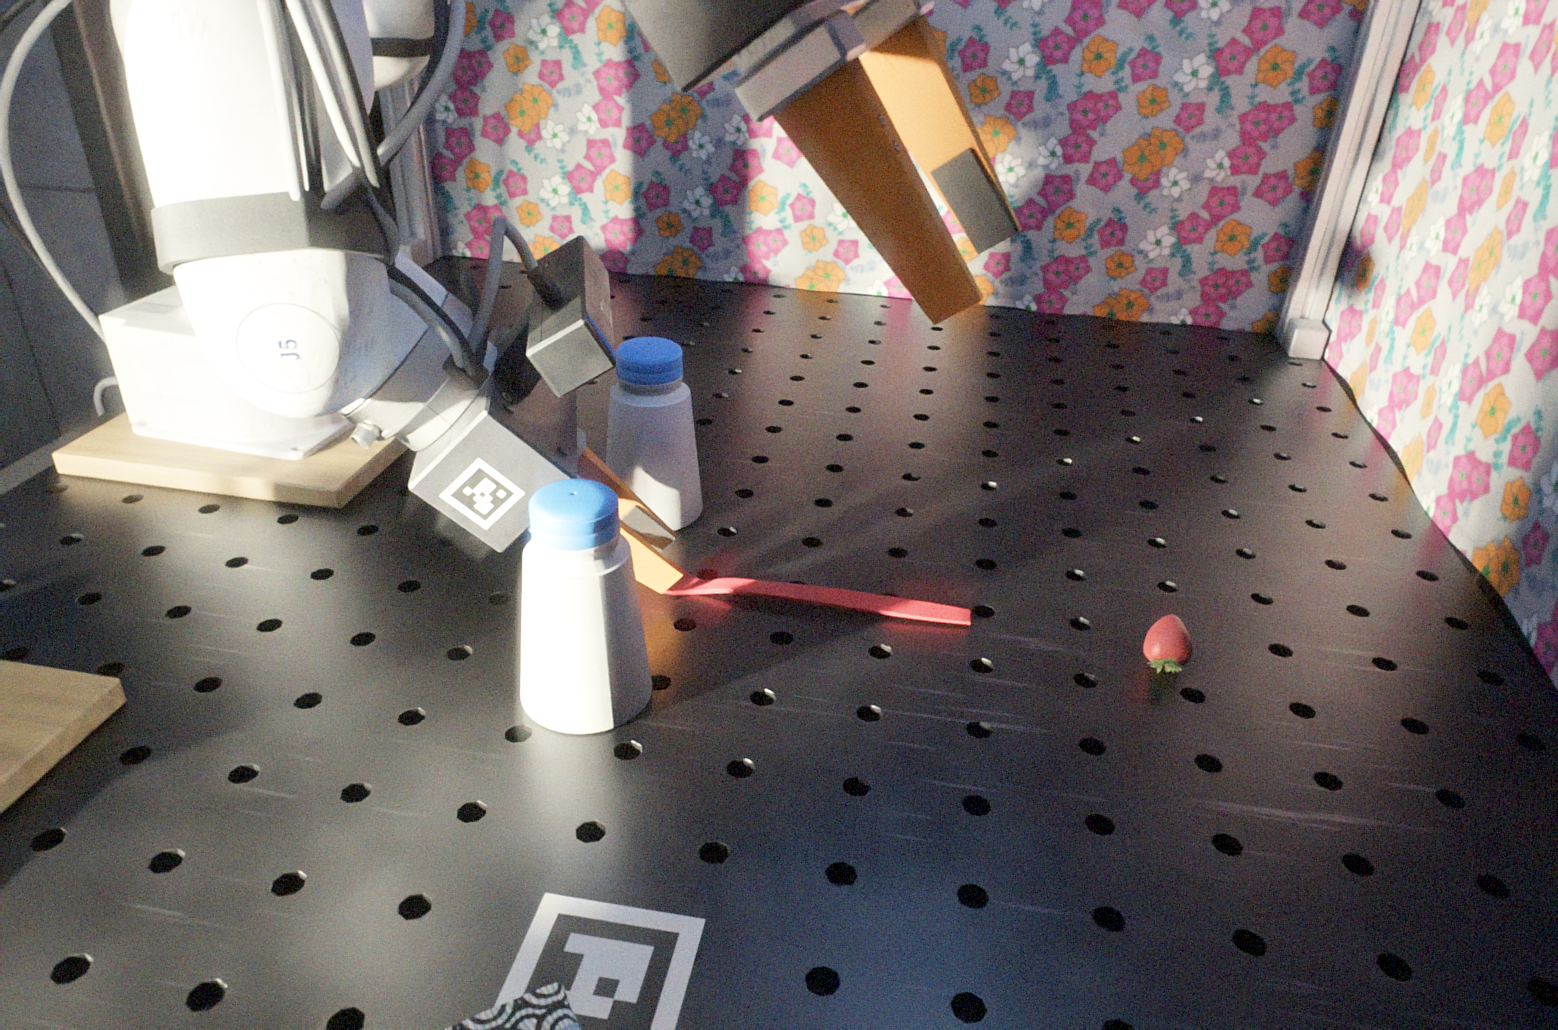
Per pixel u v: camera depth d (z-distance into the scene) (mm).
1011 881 428
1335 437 819
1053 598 605
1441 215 756
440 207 1094
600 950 393
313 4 361
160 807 445
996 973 391
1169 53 908
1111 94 931
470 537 638
